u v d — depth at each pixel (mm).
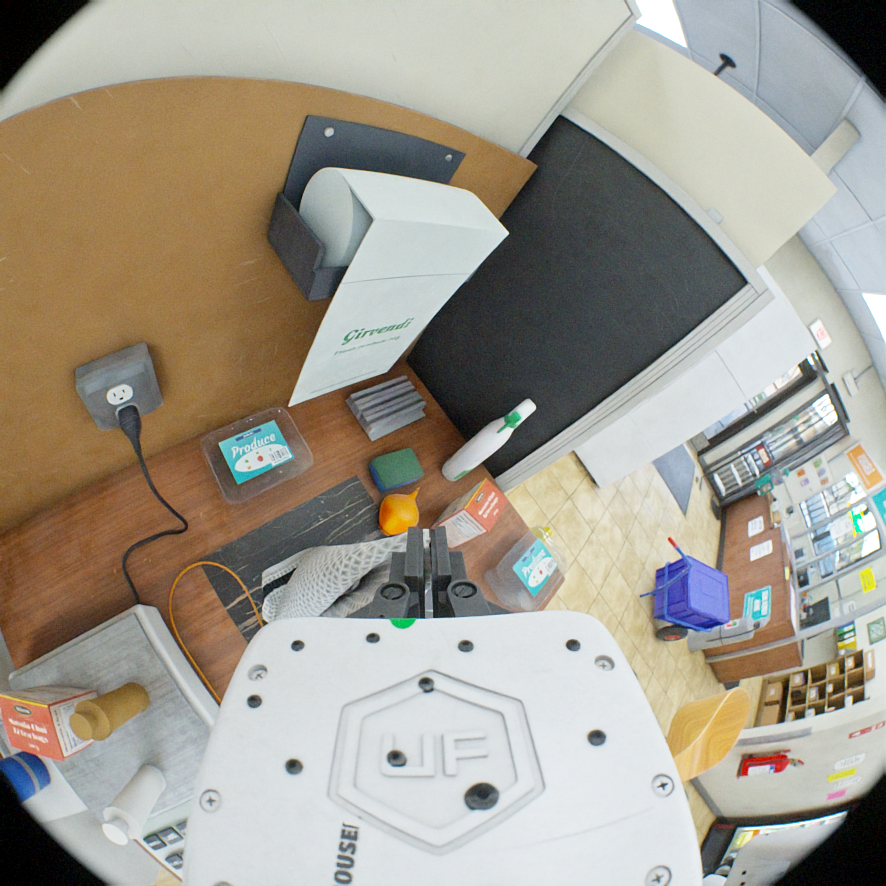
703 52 812
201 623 390
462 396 810
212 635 390
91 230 152
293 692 56
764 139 204
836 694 1351
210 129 163
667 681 1823
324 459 636
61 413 251
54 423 248
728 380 1498
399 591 114
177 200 200
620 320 499
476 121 345
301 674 62
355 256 265
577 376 594
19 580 222
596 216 449
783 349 1192
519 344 653
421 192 292
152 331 297
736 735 908
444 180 390
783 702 2080
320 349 389
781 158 201
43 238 114
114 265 198
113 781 126
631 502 2601
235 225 271
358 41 172
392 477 652
